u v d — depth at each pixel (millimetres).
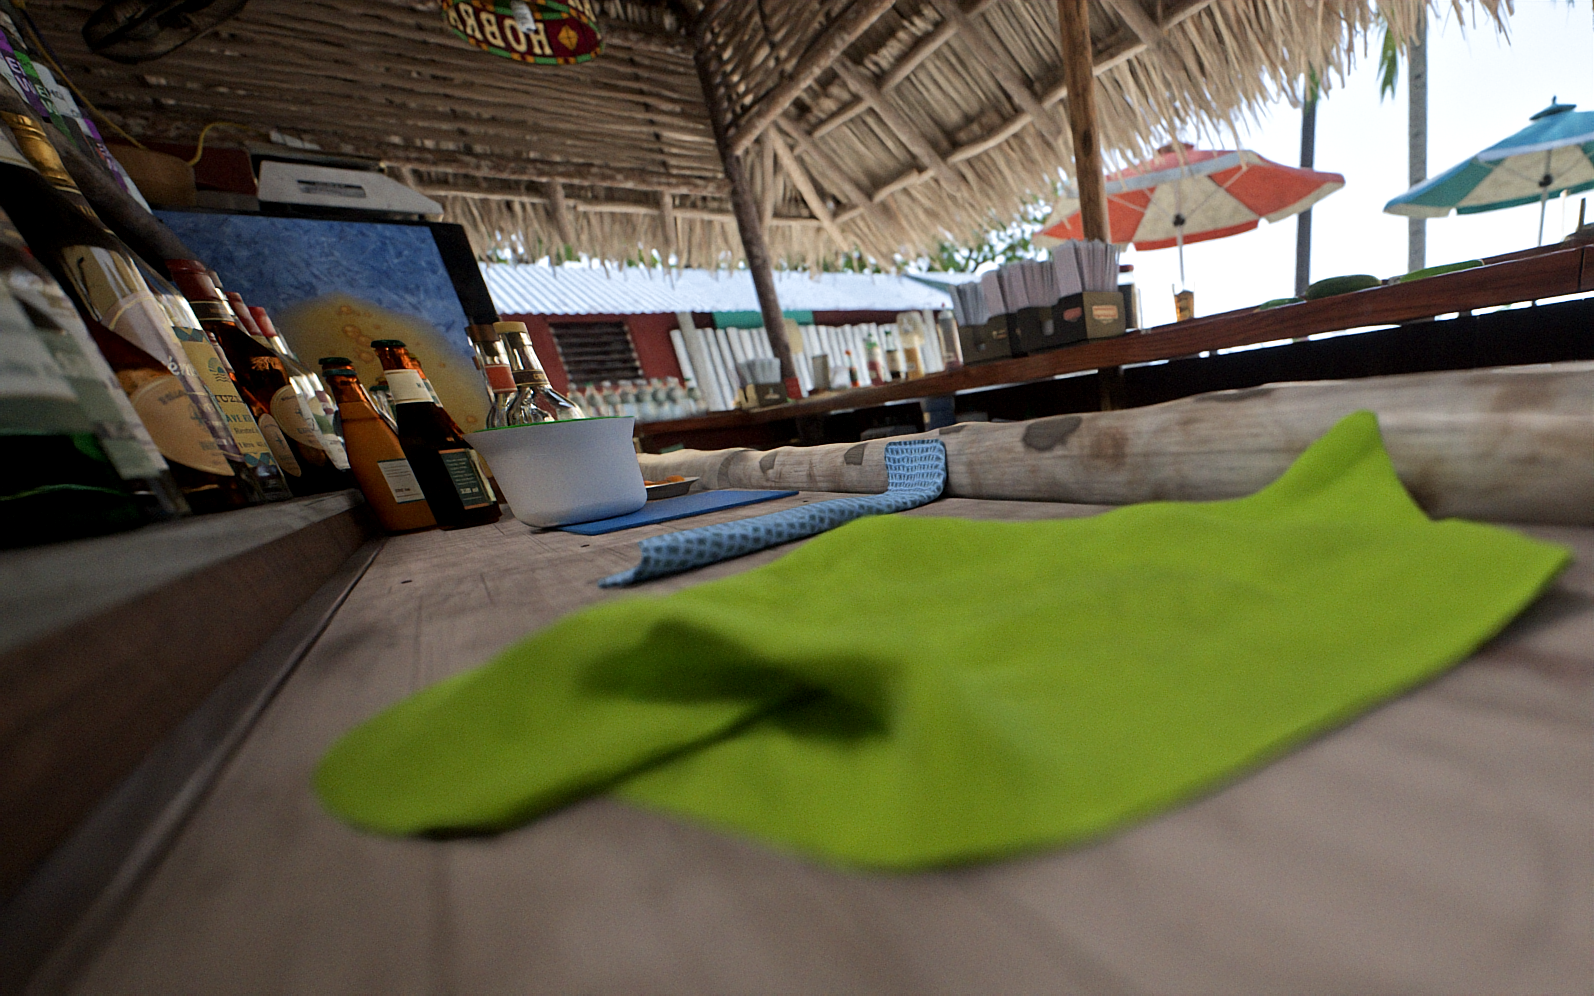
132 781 189
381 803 153
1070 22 1749
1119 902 98
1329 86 2639
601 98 3034
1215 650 178
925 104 3253
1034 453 470
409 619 355
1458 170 4339
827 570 305
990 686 171
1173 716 147
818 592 286
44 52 1917
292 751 195
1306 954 86
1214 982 83
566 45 2286
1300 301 1418
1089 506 439
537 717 173
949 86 3100
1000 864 109
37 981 111
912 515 496
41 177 454
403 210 1746
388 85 2820
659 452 3416
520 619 323
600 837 131
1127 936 92
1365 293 1231
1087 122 1828
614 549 514
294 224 1608
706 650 163
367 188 1694
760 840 123
